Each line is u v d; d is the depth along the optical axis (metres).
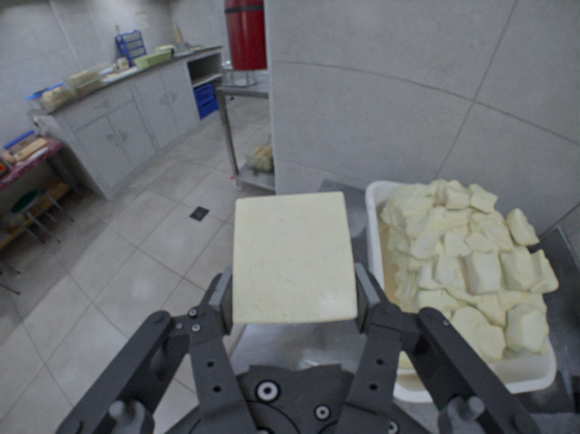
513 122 0.287
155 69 1.694
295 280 0.107
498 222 0.230
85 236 1.461
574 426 0.156
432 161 0.432
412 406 0.232
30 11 0.933
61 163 1.718
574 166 0.261
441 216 0.256
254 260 0.112
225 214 1.624
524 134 0.287
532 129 0.273
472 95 0.299
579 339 0.210
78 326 0.976
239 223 0.121
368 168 0.527
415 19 0.259
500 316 0.166
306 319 0.099
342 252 0.111
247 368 0.281
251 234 0.118
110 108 1.454
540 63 0.204
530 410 0.185
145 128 1.879
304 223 0.119
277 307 0.102
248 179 1.623
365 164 0.523
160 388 0.063
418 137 0.411
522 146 0.303
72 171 1.824
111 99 1.429
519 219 0.198
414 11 0.250
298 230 0.117
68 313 1.020
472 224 0.239
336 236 0.115
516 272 0.160
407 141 0.430
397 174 0.500
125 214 1.632
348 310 0.099
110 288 1.176
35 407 0.627
